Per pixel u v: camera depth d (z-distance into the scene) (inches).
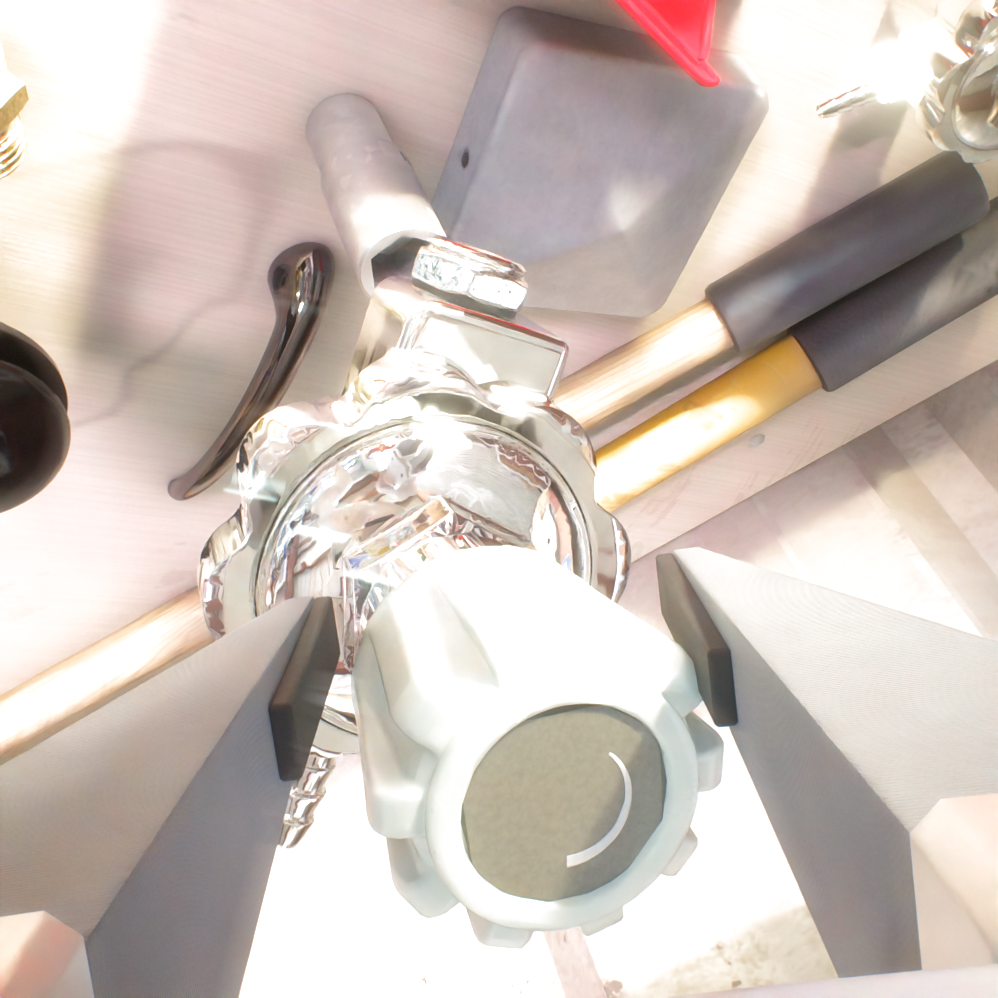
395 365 6.27
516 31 15.13
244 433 17.34
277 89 15.19
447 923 25.14
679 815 4.66
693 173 16.38
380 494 6.06
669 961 22.40
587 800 4.56
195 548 20.33
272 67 14.98
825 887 3.28
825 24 17.05
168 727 3.80
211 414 18.44
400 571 5.69
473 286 6.73
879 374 22.72
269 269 16.88
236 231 16.39
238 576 6.14
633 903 23.19
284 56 14.93
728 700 4.31
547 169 15.73
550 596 4.85
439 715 4.36
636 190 16.07
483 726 4.33
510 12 15.34
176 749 3.57
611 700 4.44
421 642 4.86
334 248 17.05
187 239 16.25
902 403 23.54
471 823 4.45
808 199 19.17
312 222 16.65
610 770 4.55
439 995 23.97
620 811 4.61
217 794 3.52
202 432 18.63
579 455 6.46
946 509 26.06
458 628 4.78
